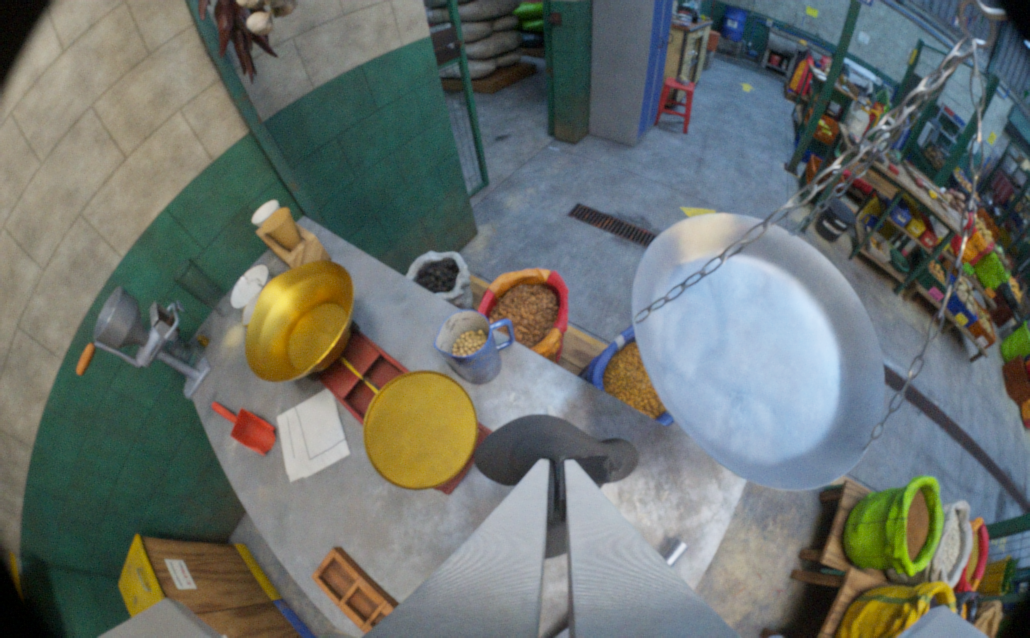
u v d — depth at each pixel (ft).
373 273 2.427
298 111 2.474
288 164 2.716
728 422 0.840
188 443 2.640
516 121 9.214
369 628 1.105
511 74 10.929
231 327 2.299
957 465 2.530
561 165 7.657
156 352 1.539
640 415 1.720
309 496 1.564
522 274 3.803
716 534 1.326
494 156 8.115
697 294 1.083
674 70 7.935
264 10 1.076
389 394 1.489
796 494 3.452
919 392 3.679
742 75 12.778
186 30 0.993
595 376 3.108
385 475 1.286
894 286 5.086
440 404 1.449
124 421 1.737
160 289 1.945
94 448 1.319
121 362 1.659
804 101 11.333
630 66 6.140
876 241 5.208
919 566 1.138
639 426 1.689
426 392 1.484
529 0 12.705
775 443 0.773
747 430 0.819
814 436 0.748
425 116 3.944
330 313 1.753
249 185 2.439
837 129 6.543
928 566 1.143
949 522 1.167
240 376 2.026
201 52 1.257
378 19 2.488
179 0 0.730
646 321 0.969
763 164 7.619
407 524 1.491
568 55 6.059
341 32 2.275
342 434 1.739
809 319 0.969
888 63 8.136
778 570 2.923
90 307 1.225
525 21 12.310
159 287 1.929
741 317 1.034
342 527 1.474
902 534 1.462
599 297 5.513
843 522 2.575
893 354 4.240
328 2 1.916
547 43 6.147
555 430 0.547
